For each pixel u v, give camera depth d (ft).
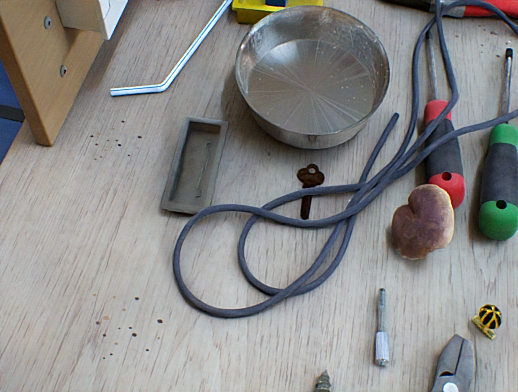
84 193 1.752
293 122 1.831
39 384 1.461
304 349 1.500
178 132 1.867
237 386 1.454
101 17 1.702
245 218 1.702
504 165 1.668
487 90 1.945
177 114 1.906
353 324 1.533
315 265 1.592
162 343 1.512
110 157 1.819
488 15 2.102
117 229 1.687
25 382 1.464
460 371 1.422
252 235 1.673
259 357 1.491
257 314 1.550
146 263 1.630
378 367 1.474
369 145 1.833
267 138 1.851
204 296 1.578
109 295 1.582
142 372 1.474
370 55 1.909
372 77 1.907
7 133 3.674
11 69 1.613
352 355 1.491
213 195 1.744
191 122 1.842
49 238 1.674
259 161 1.806
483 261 1.623
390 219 1.695
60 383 1.462
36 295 1.584
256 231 1.679
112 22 1.763
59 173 1.790
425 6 2.132
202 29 2.109
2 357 1.497
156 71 2.005
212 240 1.666
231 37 2.086
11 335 1.527
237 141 1.846
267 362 1.484
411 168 1.710
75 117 1.904
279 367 1.477
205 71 2.002
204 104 1.926
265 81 1.921
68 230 1.687
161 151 1.829
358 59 1.963
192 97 1.943
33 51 1.645
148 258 1.638
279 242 1.660
